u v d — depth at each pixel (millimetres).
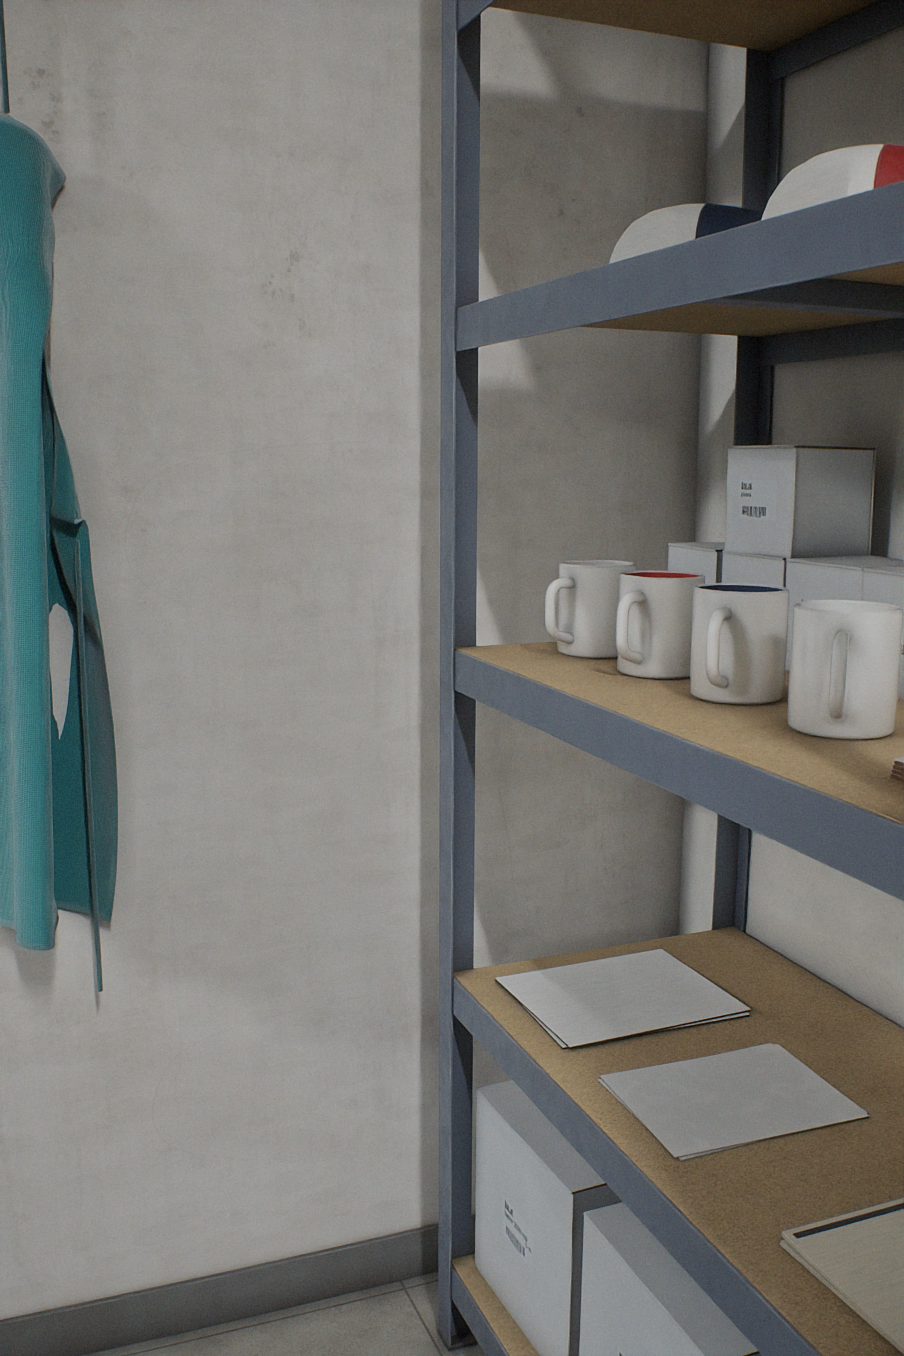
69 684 1339
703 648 1041
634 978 1383
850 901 1354
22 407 1138
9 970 1367
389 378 1414
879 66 1220
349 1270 1589
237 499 1373
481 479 1478
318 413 1390
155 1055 1448
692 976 1389
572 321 1031
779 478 1208
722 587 1088
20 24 1207
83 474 1307
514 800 1569
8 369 1144
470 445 1316
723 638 1026
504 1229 1378
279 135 1321
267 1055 1502
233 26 1284
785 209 977
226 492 1367
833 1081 1161
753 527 1251
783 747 884
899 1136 1063
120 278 1287
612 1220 1173
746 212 1171
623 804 1631
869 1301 836
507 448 1483
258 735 1429
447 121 1248
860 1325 824
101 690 1315
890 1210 941
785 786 798
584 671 1197
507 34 1395
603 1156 1074
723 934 1528
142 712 1374
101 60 1242
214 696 1402
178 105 1277
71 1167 1432
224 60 1286
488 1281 1434
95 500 1316
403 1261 1617
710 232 1141
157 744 1387
